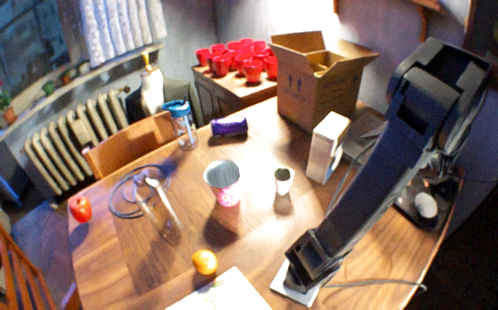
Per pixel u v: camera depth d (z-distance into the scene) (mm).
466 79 130
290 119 767
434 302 794
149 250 439
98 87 1283
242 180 584
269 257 431
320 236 286
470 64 130
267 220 496
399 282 354
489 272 763
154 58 1460
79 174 1364
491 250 876
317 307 347
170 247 447
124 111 1542
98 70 1110
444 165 339
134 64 1382
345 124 497
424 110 158
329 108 690
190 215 509
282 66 668
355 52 700
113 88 1374
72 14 884
